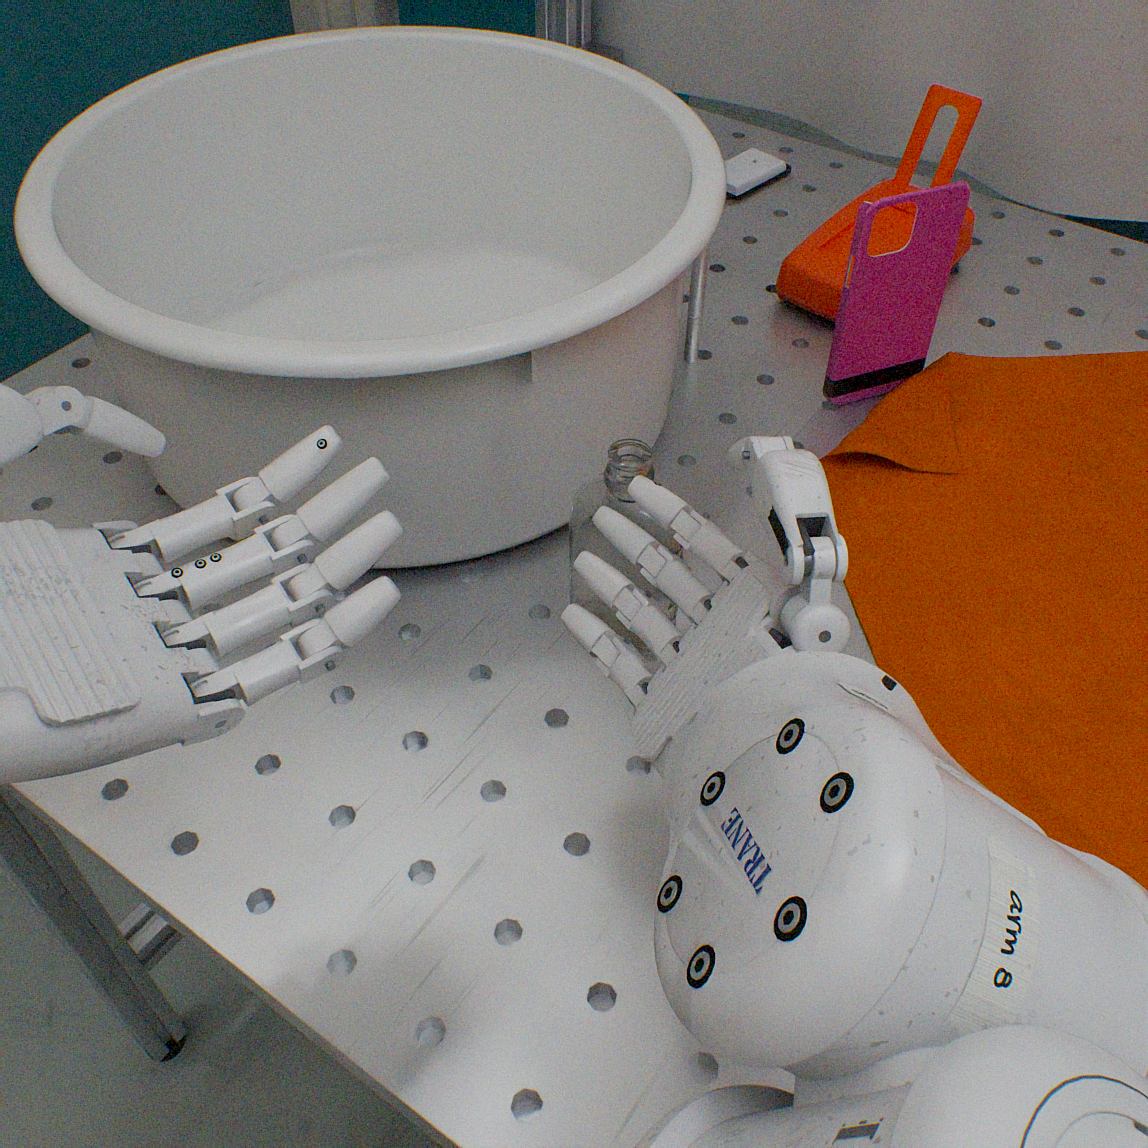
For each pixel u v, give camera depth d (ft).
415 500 1.913
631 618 1.462
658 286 1.796
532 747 1.802
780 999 0.650
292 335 2.569
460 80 2.531
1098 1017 0.700
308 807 1.720
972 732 1.821
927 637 1.962
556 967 1.547
